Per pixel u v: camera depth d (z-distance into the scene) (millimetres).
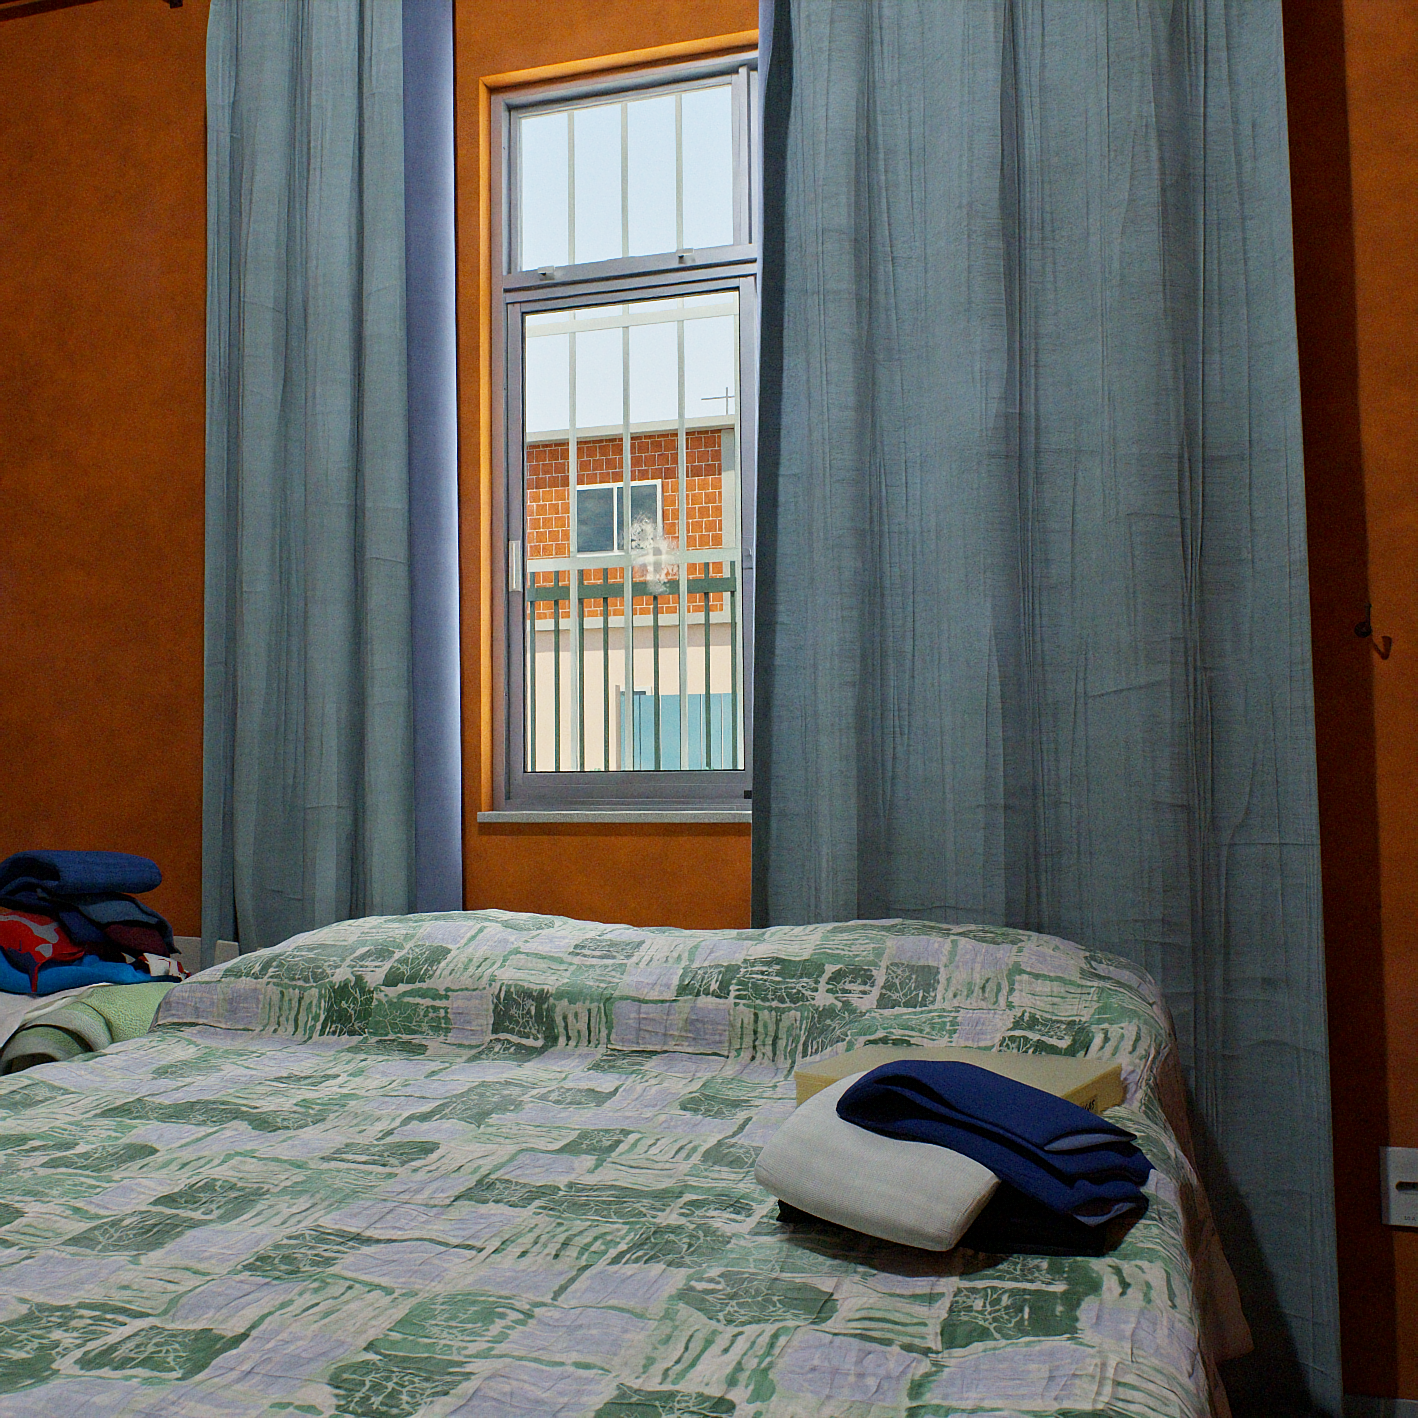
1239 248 2174
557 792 2636
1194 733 2132
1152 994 1830
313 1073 1694
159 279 2867
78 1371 853
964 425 2225
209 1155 1315
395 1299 959
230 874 2662
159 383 2857
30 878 2444
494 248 2698
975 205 2228
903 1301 942
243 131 2649
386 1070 1702
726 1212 1137
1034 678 2224
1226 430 2169
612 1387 812
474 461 2637
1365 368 2182
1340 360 2194
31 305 2963
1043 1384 796
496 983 1853
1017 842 2188
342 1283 984
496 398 2684
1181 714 2126
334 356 2559
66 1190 1213
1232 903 2137
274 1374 839
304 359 2681
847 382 2284
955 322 2242
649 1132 1397
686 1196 1173
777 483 2402
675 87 2636
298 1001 1924
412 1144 1348
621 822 2498
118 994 2201
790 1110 1478
